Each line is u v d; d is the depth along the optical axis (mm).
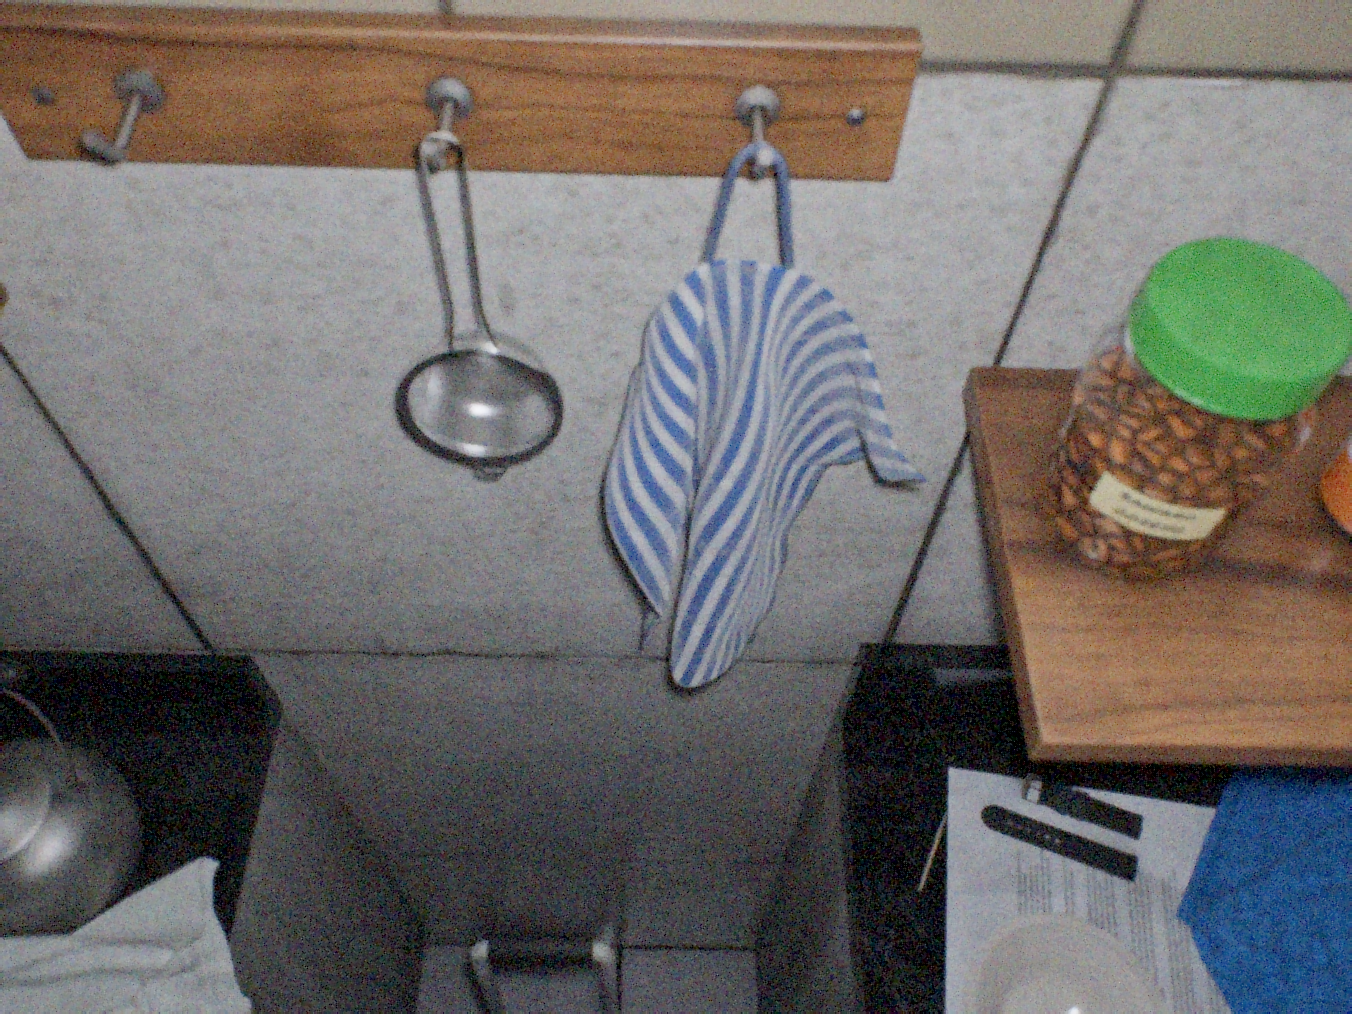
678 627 613
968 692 818
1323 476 495
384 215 477
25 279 511
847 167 434
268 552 706
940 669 787
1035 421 527
